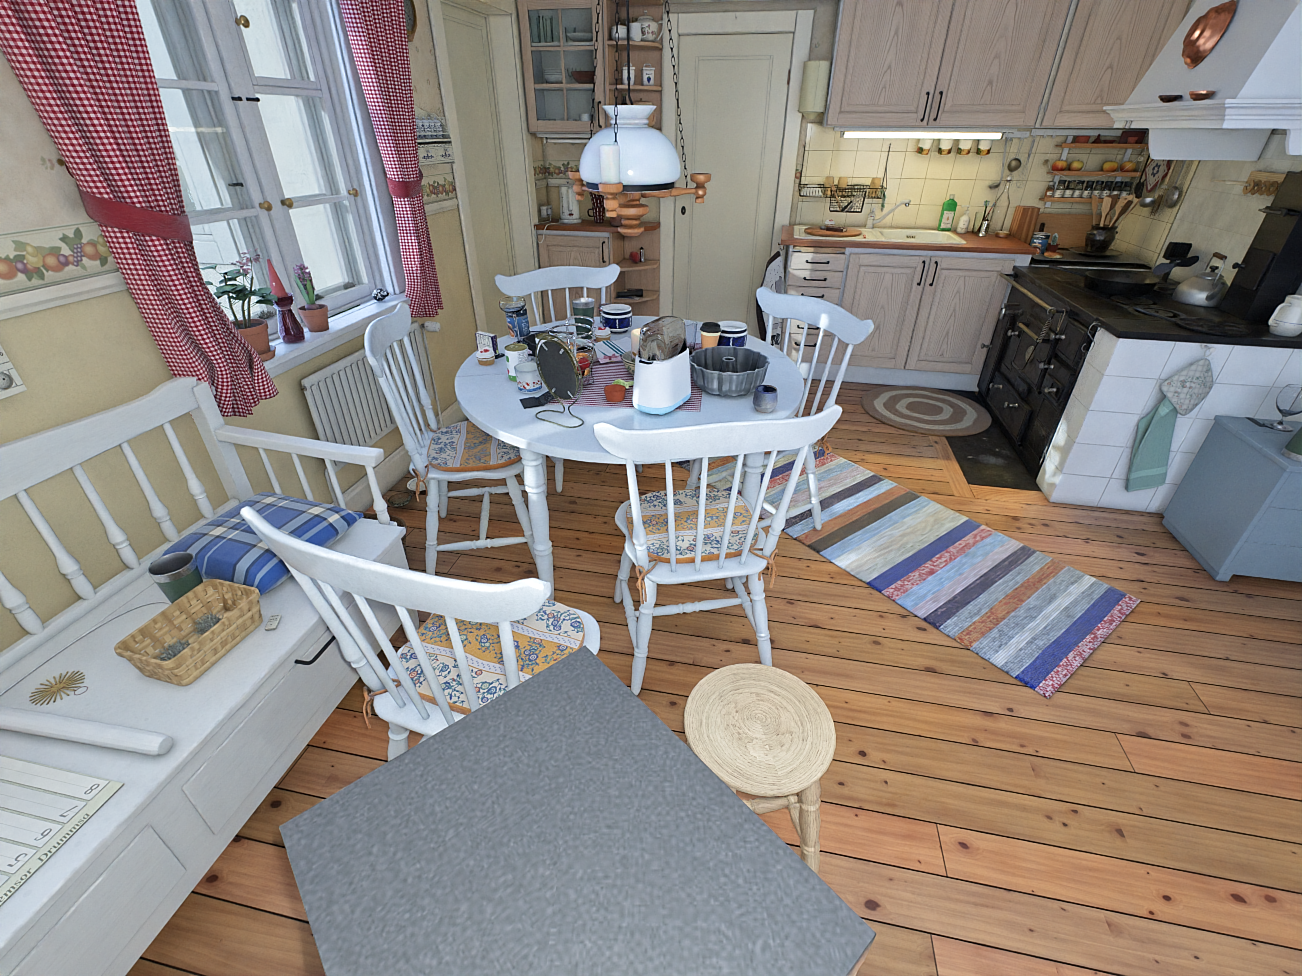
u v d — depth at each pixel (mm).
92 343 1531
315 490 2371
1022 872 1387
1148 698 1811
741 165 4000
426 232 2748
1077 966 1235
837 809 1513
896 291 3642
